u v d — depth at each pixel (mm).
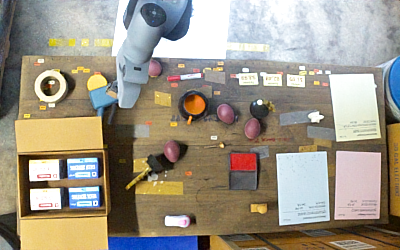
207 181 1420
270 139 1471
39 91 1319
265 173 1454
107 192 1277
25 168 1280
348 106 1533
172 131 1421
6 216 1760
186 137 1426
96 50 2288
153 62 1380
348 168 1505
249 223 1426
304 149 1487
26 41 2231
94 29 2299
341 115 1524
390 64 1628
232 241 1390
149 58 1000
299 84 1510
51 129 1213
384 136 1546
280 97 1495
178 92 1439
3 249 1360
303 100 1508
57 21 2271
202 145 1431
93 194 1270
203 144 1432
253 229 1425
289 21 2490
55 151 1352
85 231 1205
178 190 1401
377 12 2604
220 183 1426
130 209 1369
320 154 1493
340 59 2516
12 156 2151
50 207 1244
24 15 2244
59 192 1254
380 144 1539
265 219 1436
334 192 1487
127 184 1377
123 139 1392
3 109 2170
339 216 1479
